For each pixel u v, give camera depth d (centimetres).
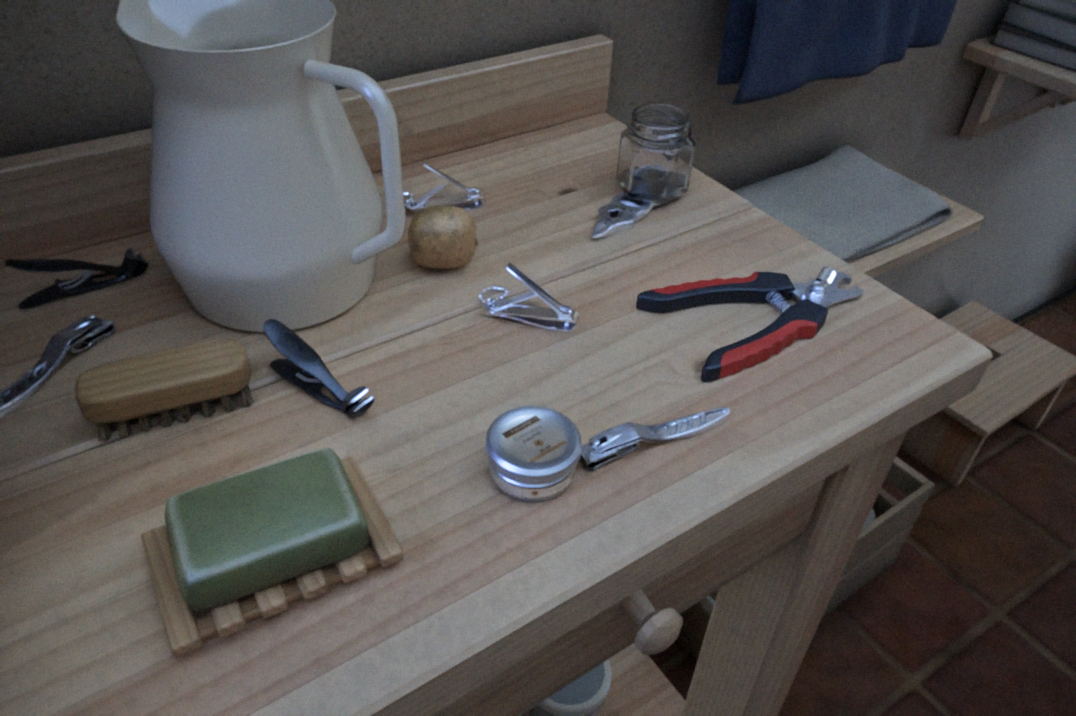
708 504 45.7
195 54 43.7
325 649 38.4
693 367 54.3
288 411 49.9
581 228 66.6
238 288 51.5
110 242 62.5
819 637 129.5
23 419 48.6
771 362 55.0
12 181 56.7
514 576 41.7
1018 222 165.4
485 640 39.2
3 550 42.0
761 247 65.5
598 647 53.4
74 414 49.1
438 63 72.9
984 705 122.4
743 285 59.4
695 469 47.6
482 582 41.4
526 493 44.6
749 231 67.3
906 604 134.6
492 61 73.8
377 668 37.8
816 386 53.4
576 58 77.4
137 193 61.7
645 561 43.9
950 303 169.4
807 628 76.3
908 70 114.1
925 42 97.3
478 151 75.9
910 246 99.8
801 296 59.7
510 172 73.1
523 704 51.7
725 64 86.7
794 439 49.7
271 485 40.3
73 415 49.0
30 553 41.9
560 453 44.5
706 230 67.2
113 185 60.4
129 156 59.9
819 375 54.2
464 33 72.7
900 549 137.8
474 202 68.3
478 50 74.4
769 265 63.7
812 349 56.2
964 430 147.6
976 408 145.8
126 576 41.0
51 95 57.7
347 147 52.2
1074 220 181.4
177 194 49.4
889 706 122.2
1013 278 180.8
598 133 79.5
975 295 174.5
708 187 72.4
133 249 59.4
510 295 60.0
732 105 97.9
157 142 49.4
